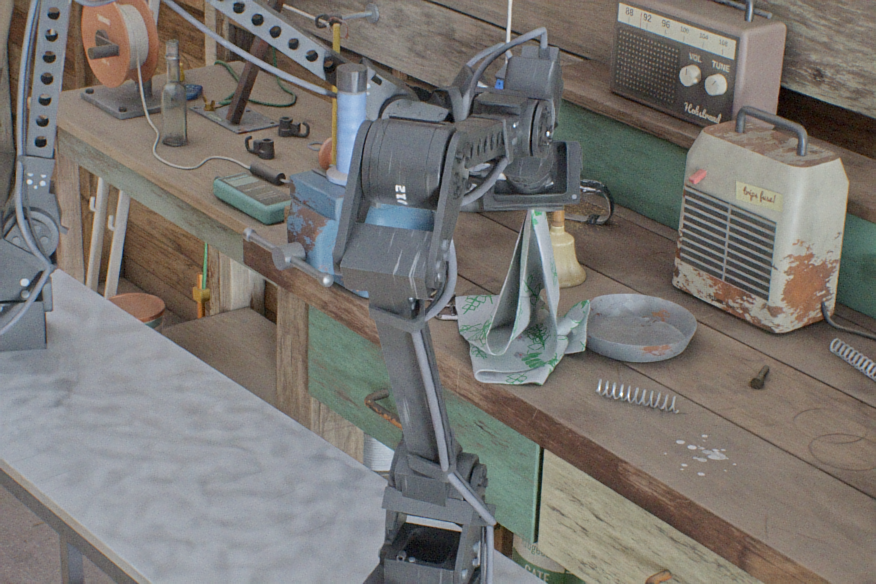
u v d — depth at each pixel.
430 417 1.562
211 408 2.148
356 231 1.408
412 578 1.670
